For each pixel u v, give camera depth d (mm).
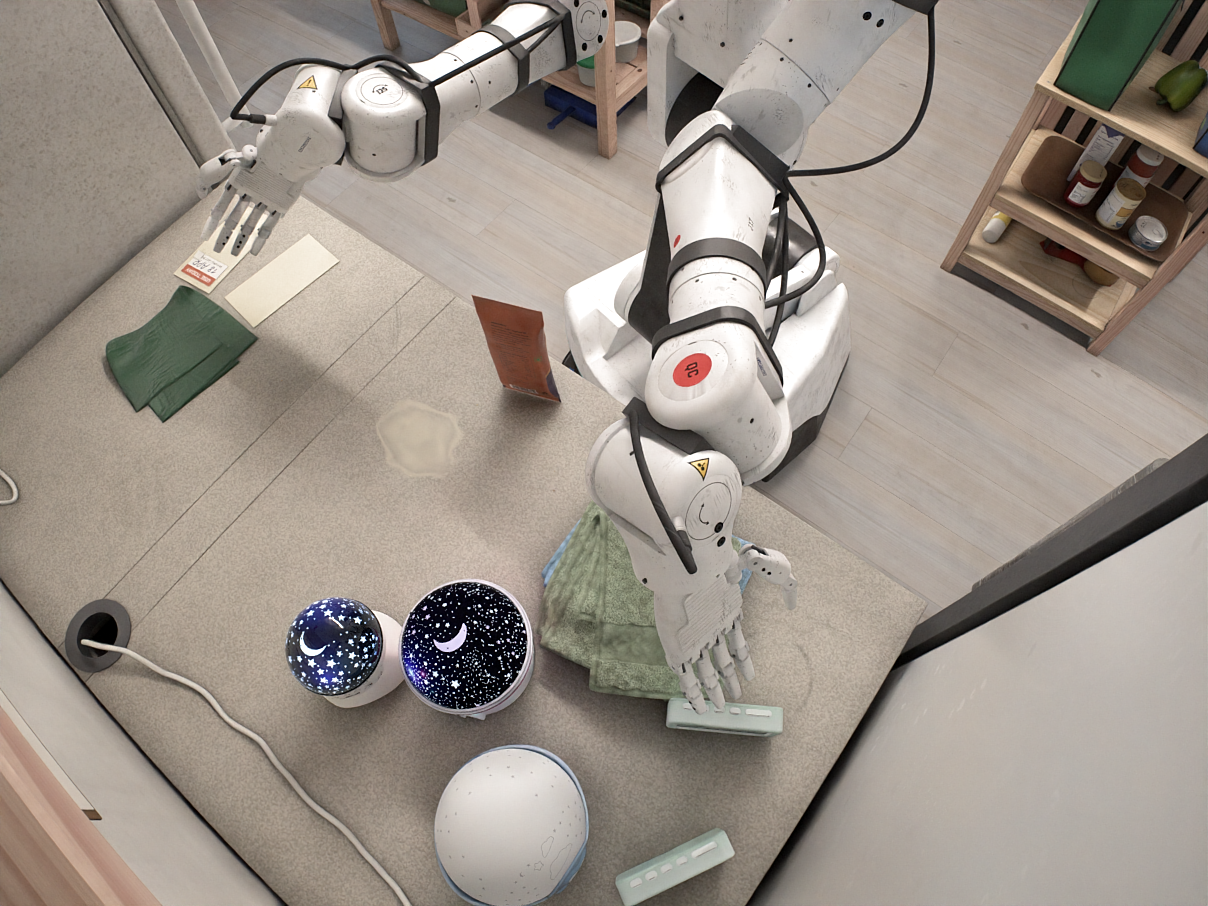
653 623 744
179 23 2740
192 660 790
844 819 634
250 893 660
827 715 760
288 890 690
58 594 822
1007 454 1870
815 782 731
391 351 961
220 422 919
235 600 819
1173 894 214
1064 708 379
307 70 751
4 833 165
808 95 678
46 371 959
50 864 162
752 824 715
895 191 2263
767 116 704
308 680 674
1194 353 1999
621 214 2229
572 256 2161
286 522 860
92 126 897
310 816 721
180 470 891
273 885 691
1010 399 1939
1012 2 2716
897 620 801
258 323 983
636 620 746
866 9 627
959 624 705
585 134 2382
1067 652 420
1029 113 1605
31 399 940
